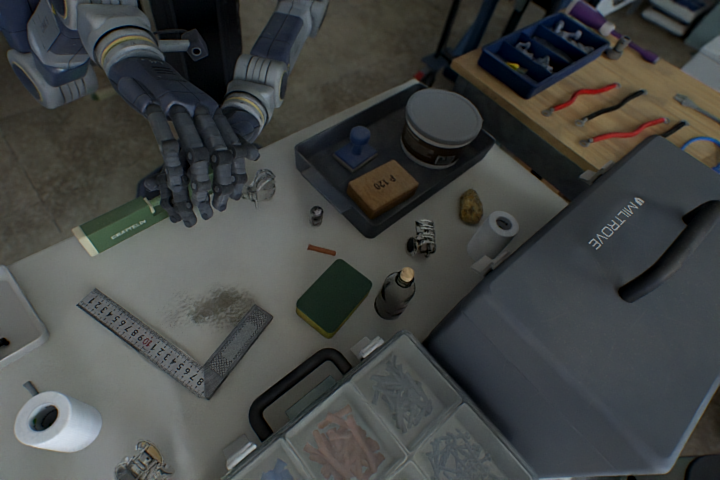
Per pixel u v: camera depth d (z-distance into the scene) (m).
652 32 2.626
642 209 0.447
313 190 0.631
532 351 0.347
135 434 0.426
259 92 0.538
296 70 1.917
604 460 0.346
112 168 1.473
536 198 0.691
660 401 0.332
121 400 0.441
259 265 0.550
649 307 0.379
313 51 2.015
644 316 0.373
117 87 0.393
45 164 1.441
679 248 0.365
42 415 0.375
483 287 0.367
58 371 0.447
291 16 0.668
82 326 0.476
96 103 1.629
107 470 0.407
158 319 0.493
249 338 0.490
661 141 0.518
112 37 0.392
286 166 0.649
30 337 0.458
